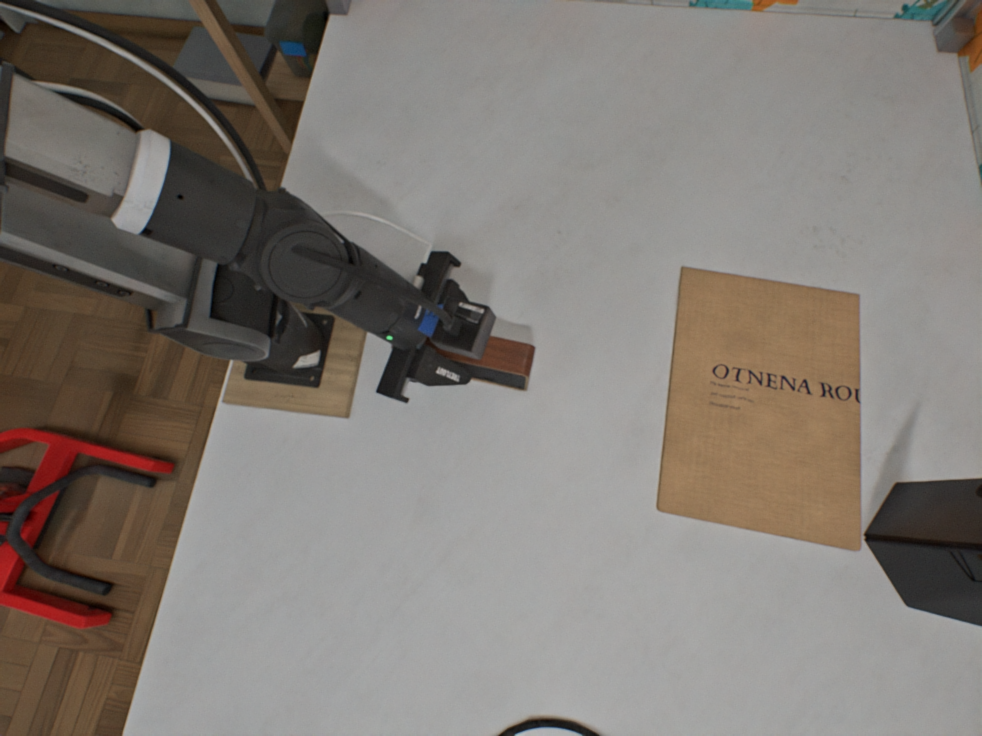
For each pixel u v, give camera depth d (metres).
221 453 0.514
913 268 0.546
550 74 0.641
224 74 1.600
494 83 0.640
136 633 1.243
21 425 1.409
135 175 0.234
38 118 0.214
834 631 0.448
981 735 0.422
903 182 0.577
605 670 0.445
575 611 0.460
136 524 1.319
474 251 0.571
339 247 0.310
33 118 0.212
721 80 0.629
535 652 0.451
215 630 0.466
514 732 0.428
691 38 0.650
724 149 0.599
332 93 0.645
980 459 0.486
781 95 0.619
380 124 0.628
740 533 0.474
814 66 0.630
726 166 0.592
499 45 0.658
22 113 0.209
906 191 0.574
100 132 0.232
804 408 0.502
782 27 0.650
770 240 0.562
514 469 0.499
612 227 0.574
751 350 0.521
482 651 0.453
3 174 0.215
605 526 0.480
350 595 0.470
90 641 1.241
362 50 0.664
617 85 0.632
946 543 0.380
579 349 0.533
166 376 1.437
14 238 0.269
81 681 1.216
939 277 0.542
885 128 0.600
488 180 0.598
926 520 0.413
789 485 0.481
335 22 0.680
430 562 0.476
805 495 0.478
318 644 0.459
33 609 1.186
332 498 0.497
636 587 0.464
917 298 0.536
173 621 0.469
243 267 0.293
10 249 0.273
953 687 0.432
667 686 0.440
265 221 0.285
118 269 0.314
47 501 1.267
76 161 0.222
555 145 0.609
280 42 1.308
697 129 0.609
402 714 0.441
